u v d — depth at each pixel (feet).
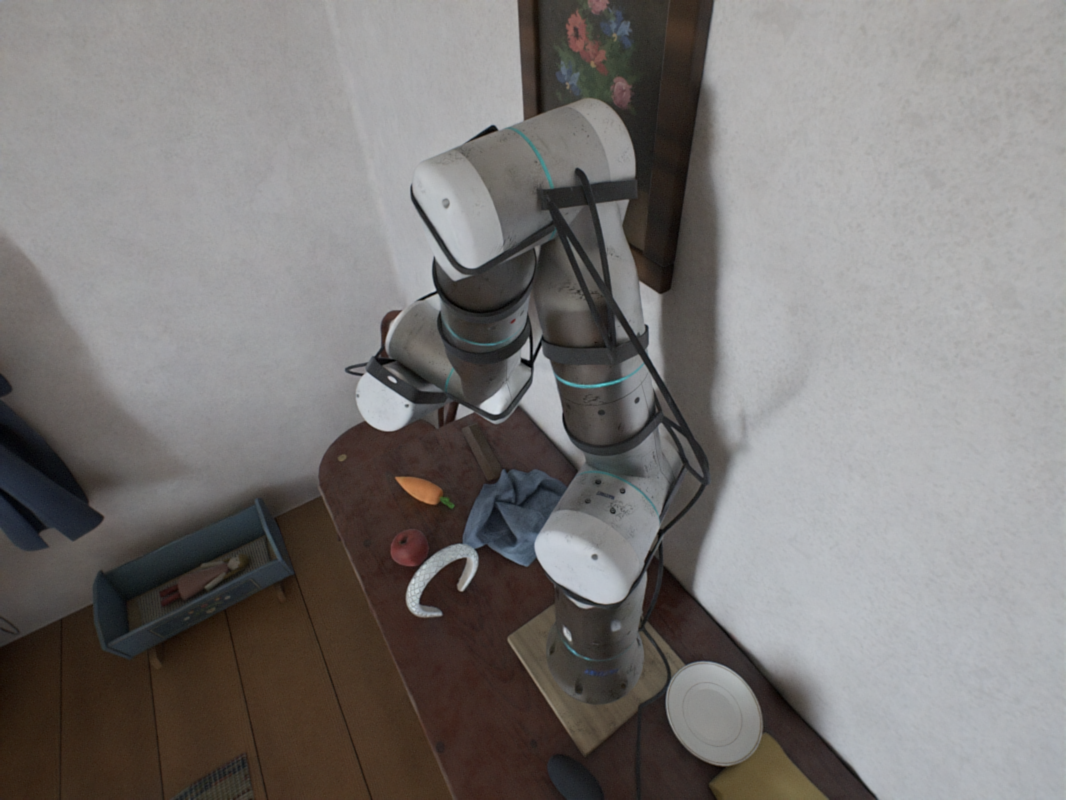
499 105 2.955
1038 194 1.219
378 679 5.691
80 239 4.491
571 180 1.495
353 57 4.609
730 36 1.679
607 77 2.126
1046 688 1.661
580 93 2.295
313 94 4.803
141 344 5.170
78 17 3.820
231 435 6.202
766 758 2.632
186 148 4.532
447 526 3.690
